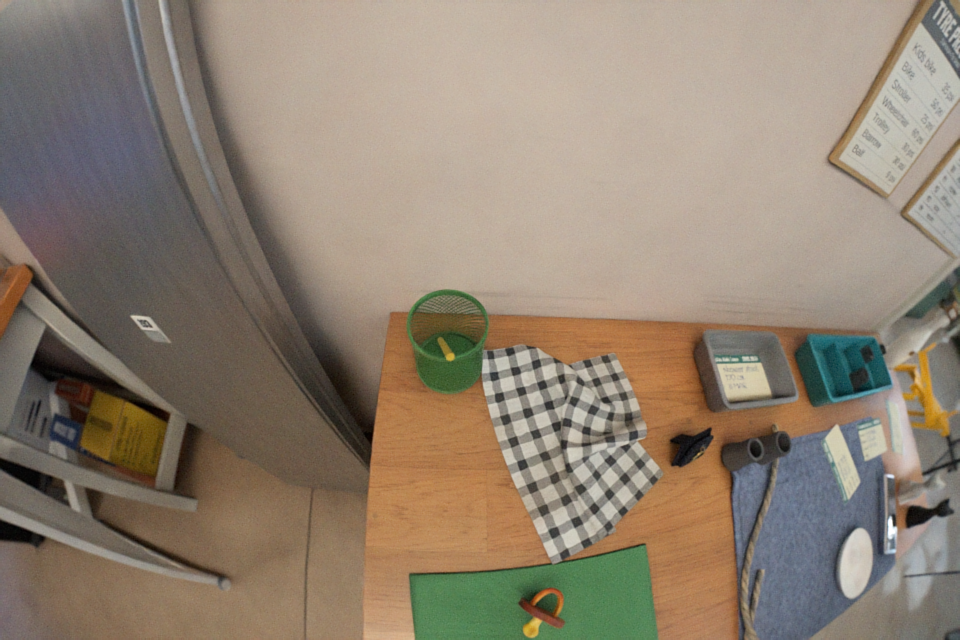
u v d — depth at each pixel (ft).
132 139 0.436
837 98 0.531
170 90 0.428
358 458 2.109
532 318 1.520
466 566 0.979
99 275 0.720
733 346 1.481
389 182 0.930
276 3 0.454
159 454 2.564
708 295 1.417
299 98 0.675
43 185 0.403
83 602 1.450
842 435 1.260
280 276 1.274
